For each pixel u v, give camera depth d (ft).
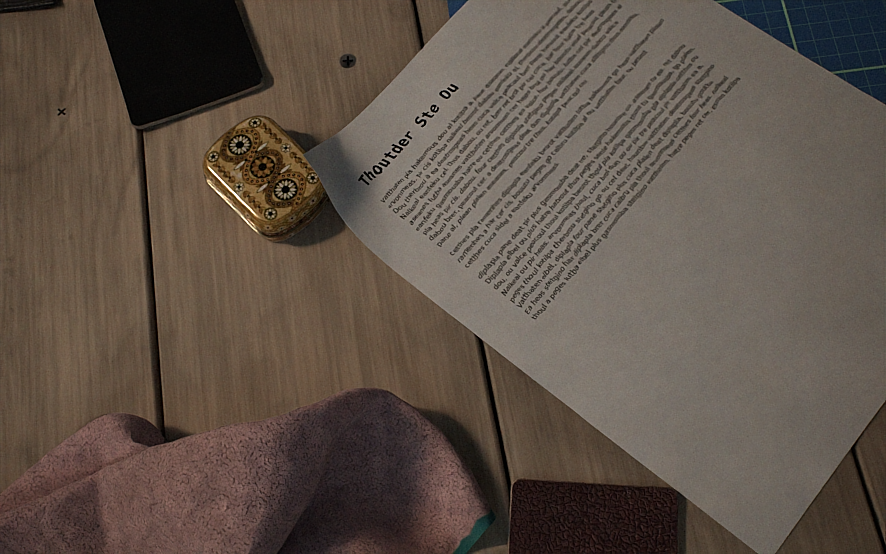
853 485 1.481
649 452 1.511
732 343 1.566
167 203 1.708
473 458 1.525
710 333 1.572
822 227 1.623
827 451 1.499
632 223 1.639
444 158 1.704
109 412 1.580
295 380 1.584
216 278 1.653
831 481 1.485
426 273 1.635
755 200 1.642
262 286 1.644
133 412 1.578
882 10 1.762
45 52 1.831
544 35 1.777
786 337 1.565
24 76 1.814
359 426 1.490
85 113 1.780
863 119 1.683
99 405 1.585
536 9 1.797
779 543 1.455
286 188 1.627
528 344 1.582
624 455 1.514
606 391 1.548
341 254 1.657
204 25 1.818
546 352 1.576
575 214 1.649
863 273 1.597
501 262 1.629
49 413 1.584
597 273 1.616
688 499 1.484
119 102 1.784
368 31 1.812
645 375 1.553
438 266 1.638
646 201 1.651
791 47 1.744
